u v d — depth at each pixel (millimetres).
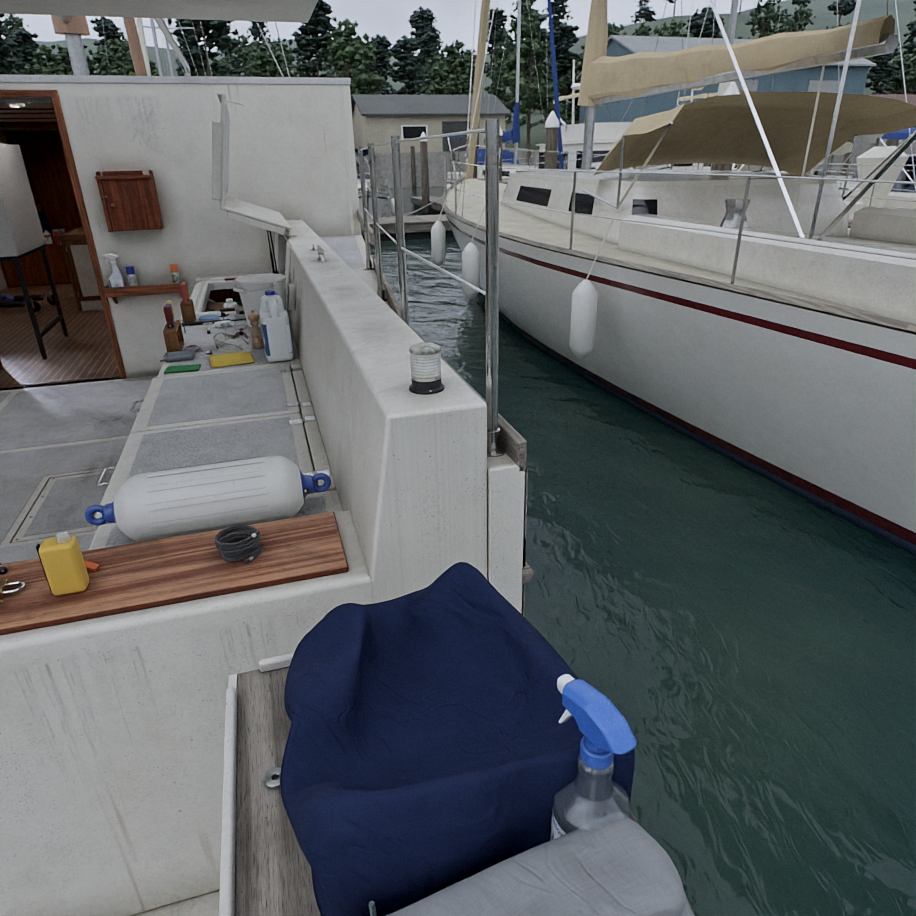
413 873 680
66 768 1285
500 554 1386
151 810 1387
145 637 1222
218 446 2055
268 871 774
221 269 5139
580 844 654
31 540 3009
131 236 4873
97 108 4511
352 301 2138
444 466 1262
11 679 1178
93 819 1353
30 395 4903
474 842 691
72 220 10715
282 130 4884
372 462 1307
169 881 1481
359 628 985
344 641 988
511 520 1359
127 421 4368
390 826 667
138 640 1221
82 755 1284
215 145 3568
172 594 1249
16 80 4322
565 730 772
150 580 1292
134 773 1337
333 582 1303
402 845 671
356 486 1481
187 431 2174
